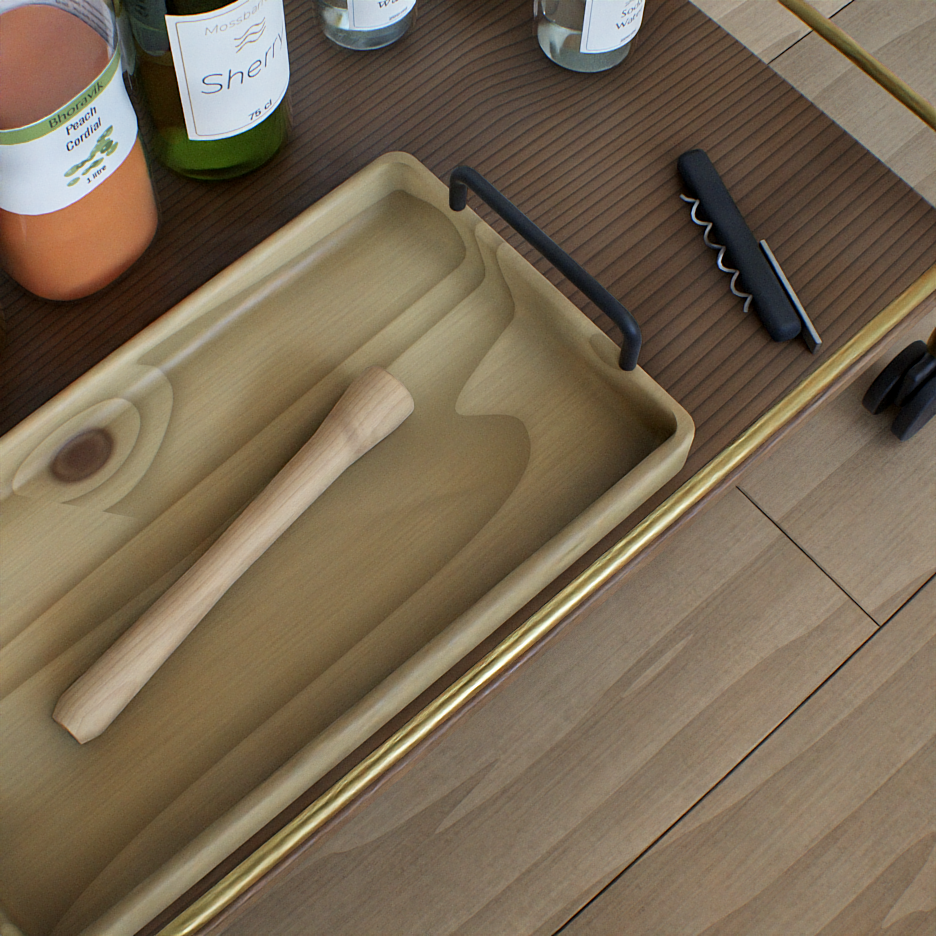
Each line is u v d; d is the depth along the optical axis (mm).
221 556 702
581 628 892
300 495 715
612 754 864
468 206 808
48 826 675
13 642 707
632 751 865
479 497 738
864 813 853
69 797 681
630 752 865
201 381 758
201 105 747
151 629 688
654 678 881
